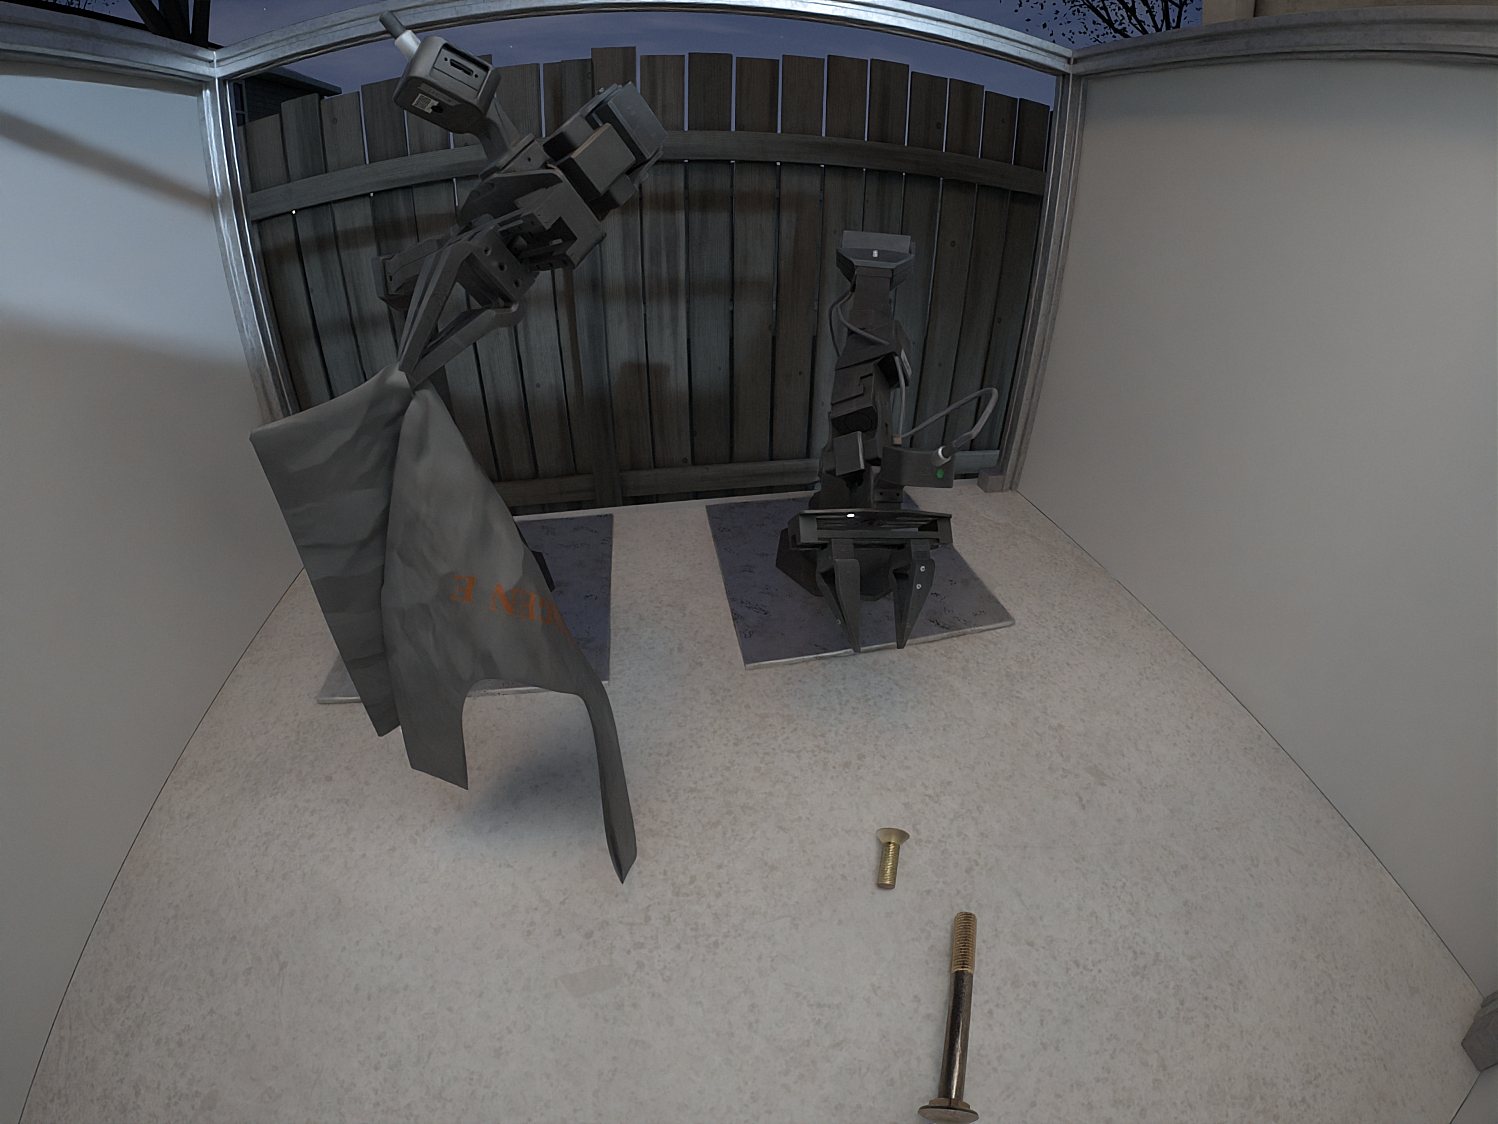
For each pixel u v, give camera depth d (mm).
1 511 238
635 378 1874
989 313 1982
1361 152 304
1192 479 621
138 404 416
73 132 255
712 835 454
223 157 476
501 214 272
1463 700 266
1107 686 594
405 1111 231
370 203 1390
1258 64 380
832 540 450
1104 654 641
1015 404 960
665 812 473
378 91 1217
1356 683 388
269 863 366
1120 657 635
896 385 522
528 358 1764
